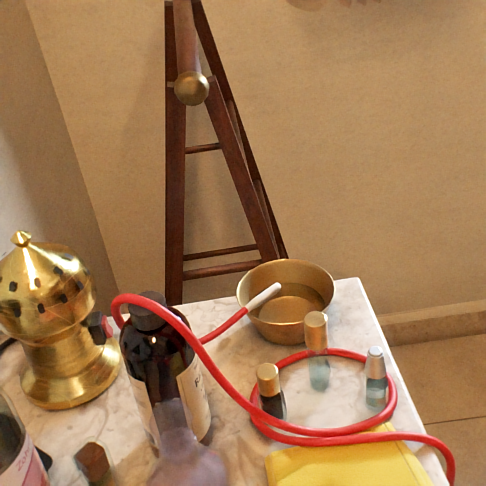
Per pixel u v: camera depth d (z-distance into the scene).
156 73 1.204
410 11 1.194
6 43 0.961
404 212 1.462
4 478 0.410
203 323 0.688
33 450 0.440
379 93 1.281
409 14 1.197
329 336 0.651
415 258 1.548
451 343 1.688
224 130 0.757
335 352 0.625
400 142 1.353
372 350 0.536
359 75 1.254
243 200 0.809
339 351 0.624
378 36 1.214
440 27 1.219
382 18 1.195
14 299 0.541
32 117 1.023
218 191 1.371
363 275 1.561
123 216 1.380
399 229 1.490
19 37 1.034
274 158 1.339
